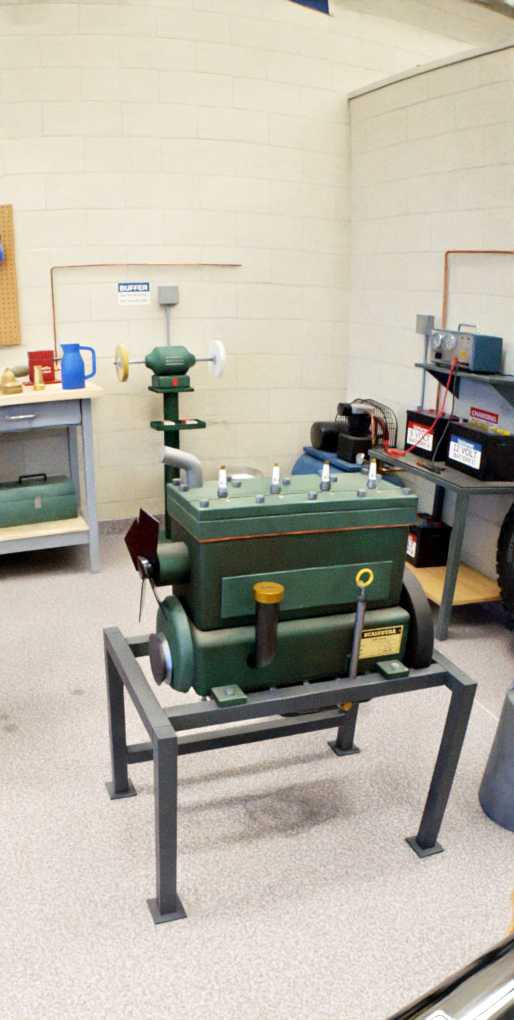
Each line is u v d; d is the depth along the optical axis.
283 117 2.961
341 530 1.413
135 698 1.519
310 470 3.751
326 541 1.414
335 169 3.167
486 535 2.976
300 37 2.697
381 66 2.840
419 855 1.748
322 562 1.437
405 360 3.261
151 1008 1.413
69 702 2.476
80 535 3.416
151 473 3.896
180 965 1.509
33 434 3.627
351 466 3.420
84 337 3.420
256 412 3.845
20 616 3.114
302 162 3.120
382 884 1.682
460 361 2.586
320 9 2.596
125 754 1.965
